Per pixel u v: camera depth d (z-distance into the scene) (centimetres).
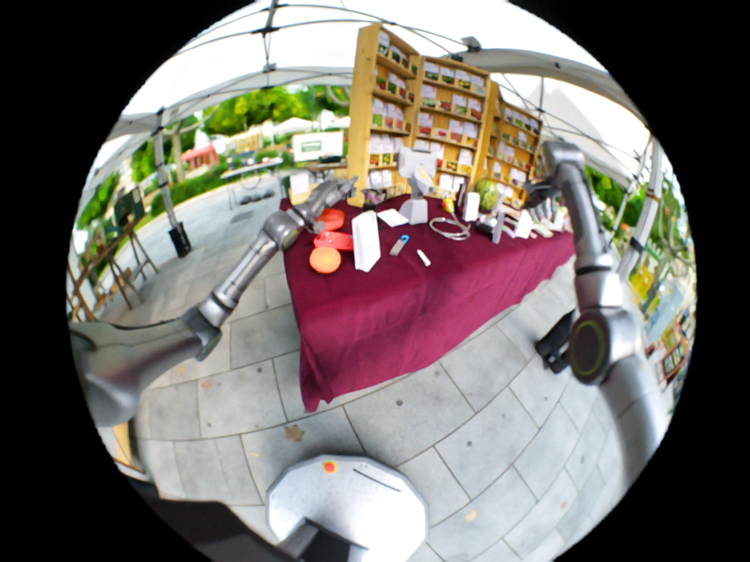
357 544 23.9
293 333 114.4
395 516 34.4
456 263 50.3
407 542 25.3
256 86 97.3
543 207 40.3
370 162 63.1
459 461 66.3
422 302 49.5
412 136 77.9
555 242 89.8
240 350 99.5
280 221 38.1
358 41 26.2
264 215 250.4
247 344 103.5
